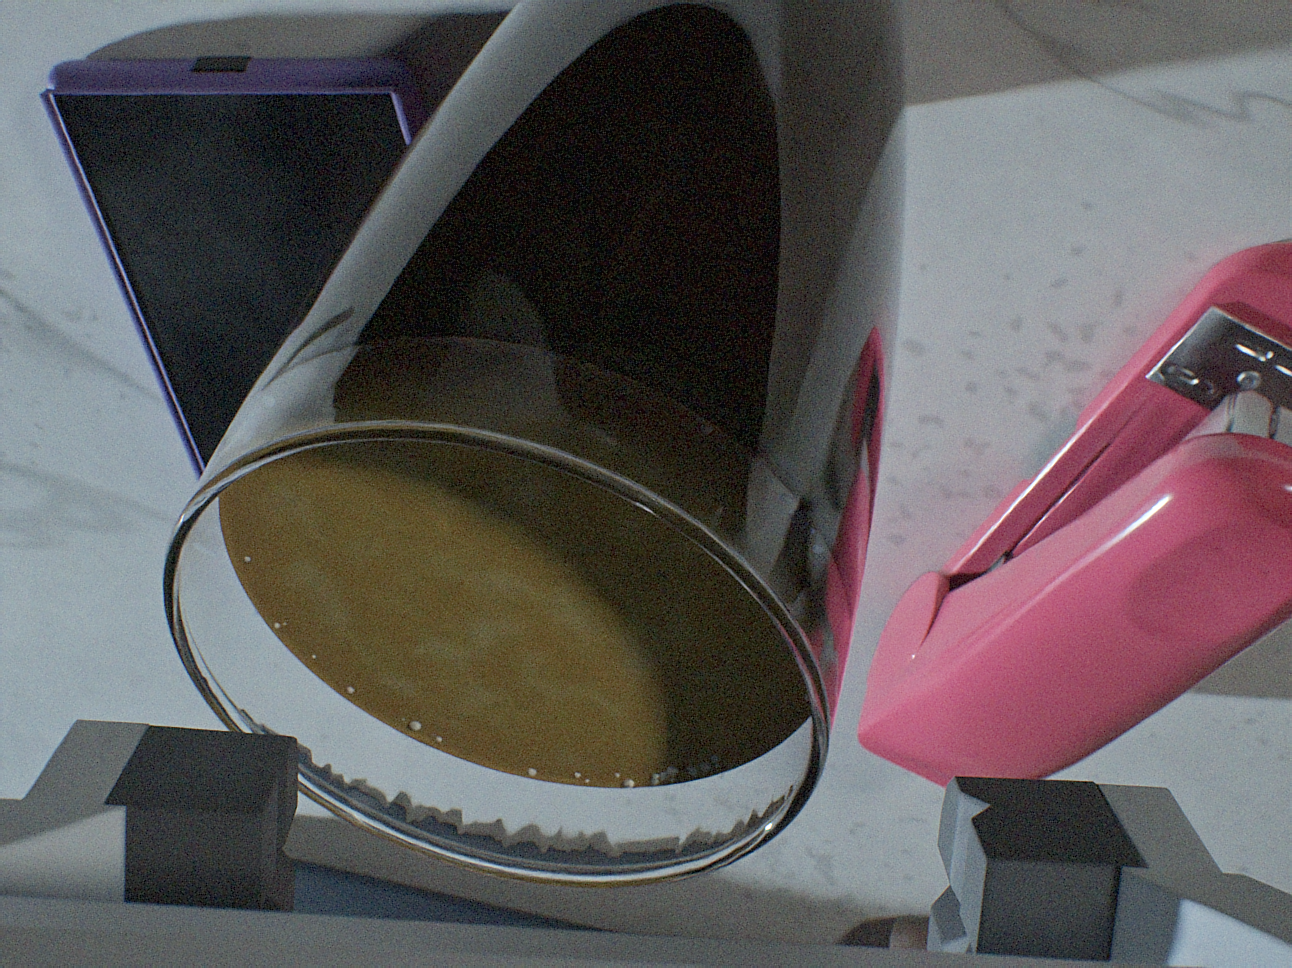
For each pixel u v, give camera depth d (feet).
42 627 1.895
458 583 1.008
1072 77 1.293
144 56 1.444
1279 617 1.296
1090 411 1.442
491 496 0.963
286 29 1.402
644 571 0.973
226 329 1.551
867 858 1.846
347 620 1.045
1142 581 1.304
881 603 1.633
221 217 1.480
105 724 0.500
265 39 1.412
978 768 1.531
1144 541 1.281
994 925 0.466
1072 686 1.410
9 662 1.942
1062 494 1.486
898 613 1.605
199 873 0.462
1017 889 0.464
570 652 1.023
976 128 1.332
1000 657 1.419
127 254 1.524
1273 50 1.251
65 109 1.447
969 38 1.291
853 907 1.897
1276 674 1.587
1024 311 1.418
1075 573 1.336
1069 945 0.467
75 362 1.659
